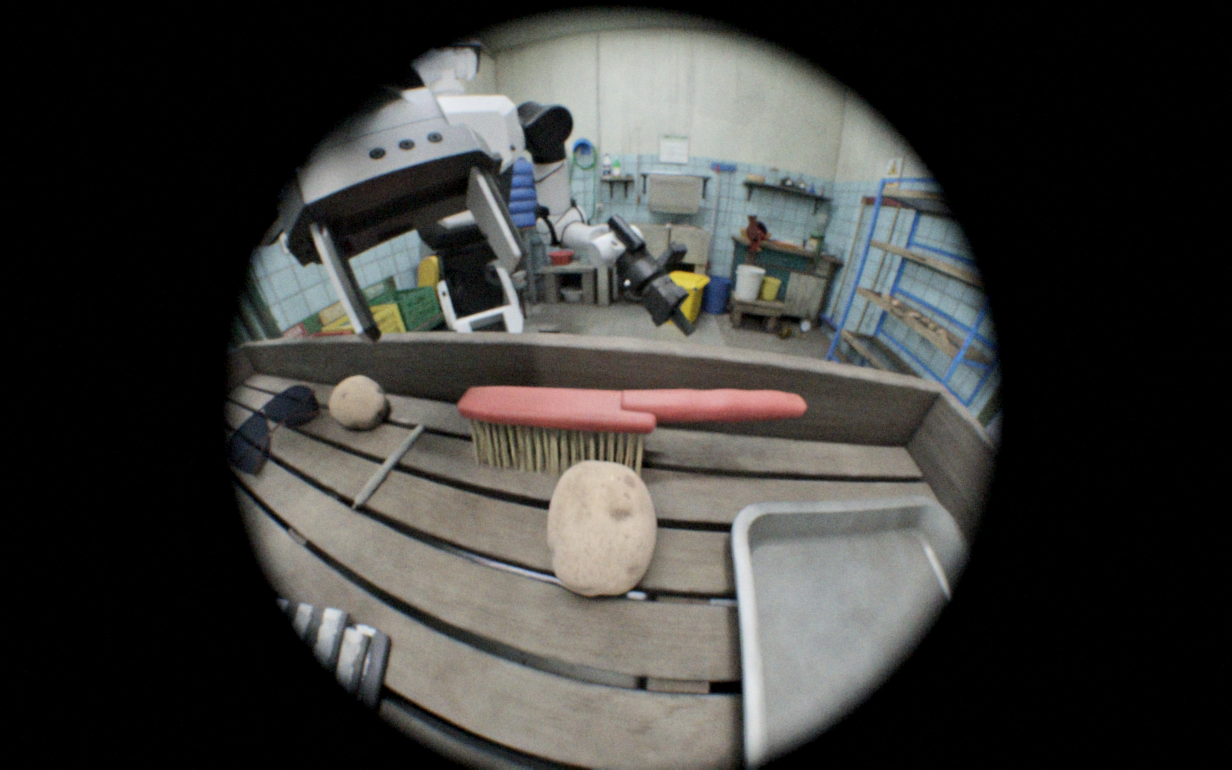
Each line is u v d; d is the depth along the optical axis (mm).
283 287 852
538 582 158
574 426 201
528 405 205
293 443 239
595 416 197
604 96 1982
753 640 104
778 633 123
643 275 527
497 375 277
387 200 98
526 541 181
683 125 2071
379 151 79
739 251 2591
